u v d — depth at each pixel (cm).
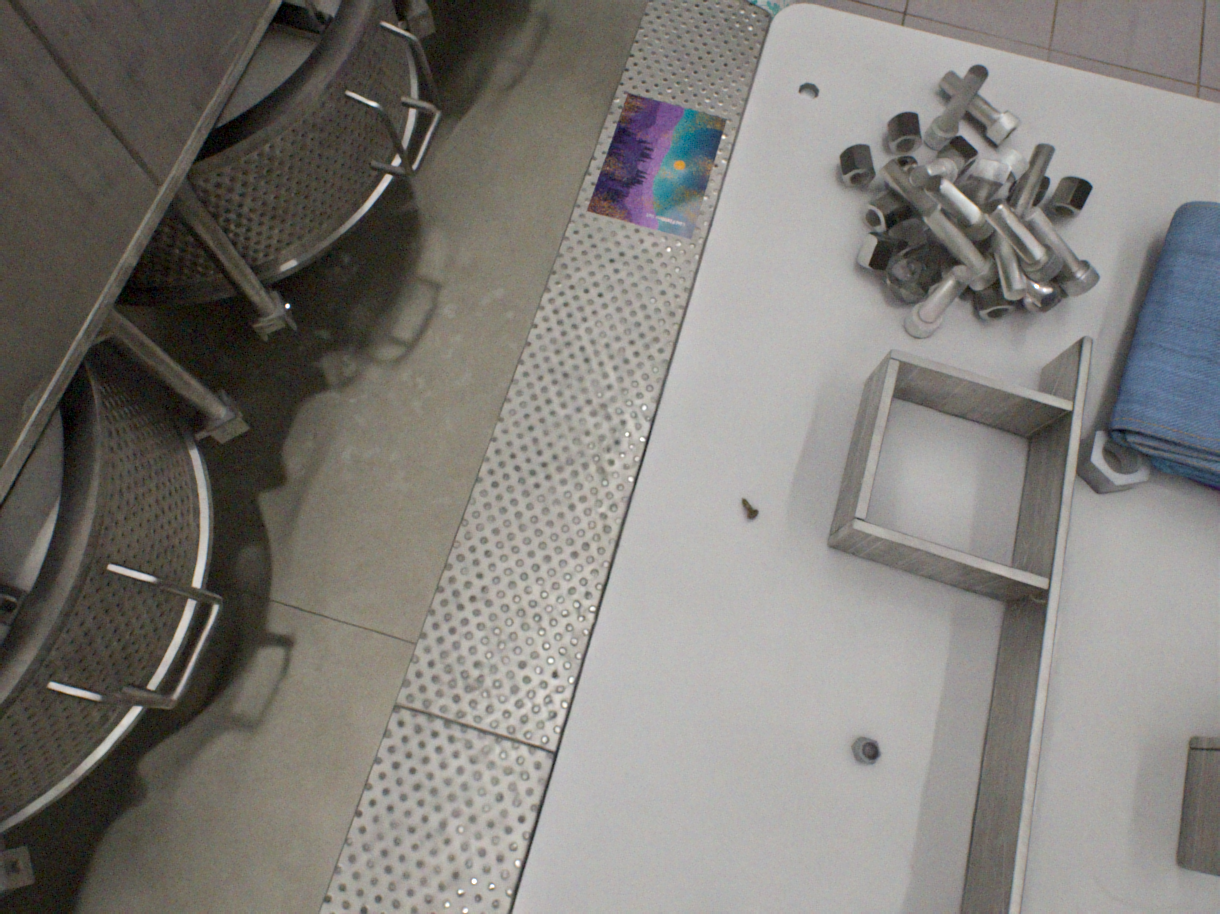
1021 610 39.1
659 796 37.5
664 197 125.0
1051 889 36.9
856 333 45.6
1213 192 49.7
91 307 71.6
